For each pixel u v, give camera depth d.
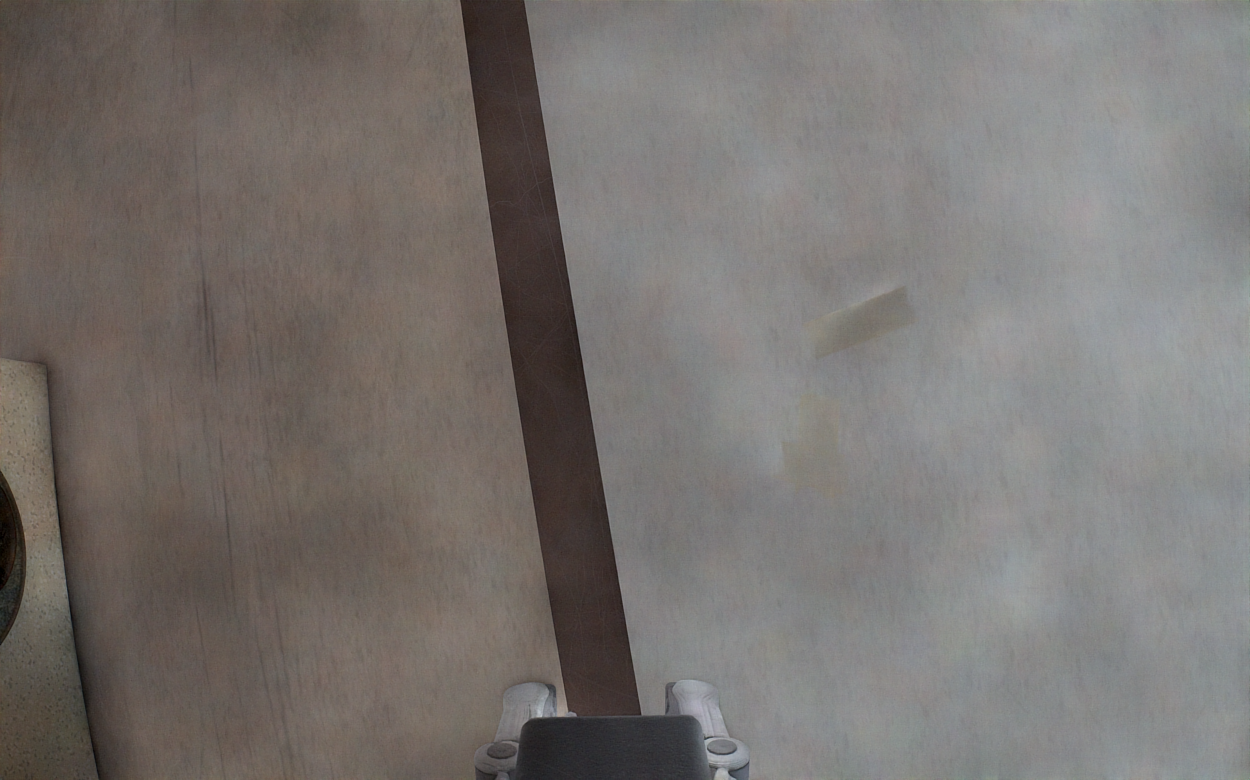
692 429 0.537
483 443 0.574
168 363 0.655
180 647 0.635
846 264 0.518
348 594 0.595
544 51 0.583
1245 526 0.443
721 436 0.531
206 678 0.626
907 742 0.488
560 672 0.549
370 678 0.586
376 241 0.609
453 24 0.605
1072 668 0.465
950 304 0.499
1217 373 0.453
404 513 0.587
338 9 0.635
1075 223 0.481
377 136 0.615
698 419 0.536
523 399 0.569
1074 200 0.482
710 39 0.551
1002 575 0.480
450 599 0.573
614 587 0.543
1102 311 0.474
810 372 0.519
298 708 0.601
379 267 0.606
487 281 0.582
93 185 0.697
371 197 0.613
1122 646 0.458
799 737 0.505
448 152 0.598
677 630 0.530
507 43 0.592
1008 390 0.487
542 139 0.579
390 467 0.593
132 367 0.667
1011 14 0.498
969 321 0.495
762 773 0.509
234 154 0.652
